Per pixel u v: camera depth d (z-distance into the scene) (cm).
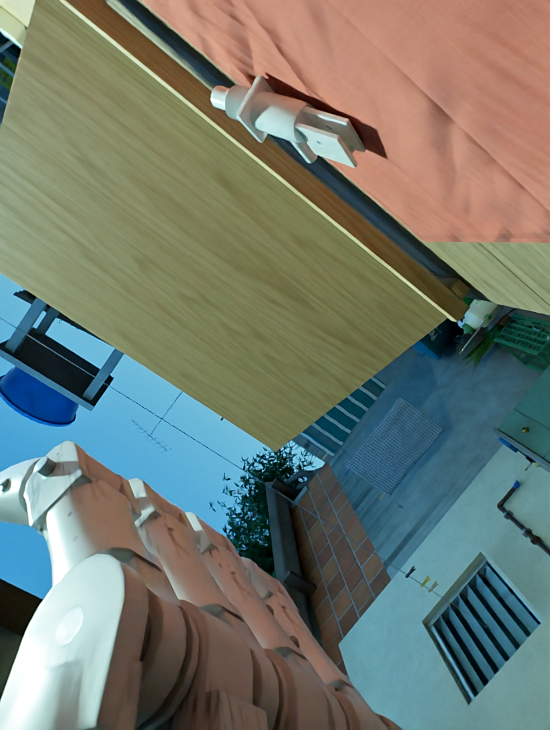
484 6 14.9
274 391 59.1
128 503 8.4
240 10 25.8
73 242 51.8
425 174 28.8
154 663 5.3
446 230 34.9
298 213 44.6
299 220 45.0
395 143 27.7
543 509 292.3
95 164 45.8
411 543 369.6
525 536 290.3
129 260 51.7
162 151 43.7
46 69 41.4
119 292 54.6
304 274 48.3
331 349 53.3
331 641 386.0
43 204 49.7
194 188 45.2
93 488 7.9
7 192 49.7
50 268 54.6
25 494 8.6
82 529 7.0
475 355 410.1
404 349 51.3
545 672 239.6
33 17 39.1
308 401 58.9
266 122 31.3
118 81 40.8
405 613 335.2
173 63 38.0
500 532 308.4
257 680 6.7
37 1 38.3
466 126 21.4
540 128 18.2
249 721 5.6
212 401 62.4
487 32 15.7
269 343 54.6
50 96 42.7
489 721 248.4
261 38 27.2
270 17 24.4
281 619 11.2
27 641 5.6
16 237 52.9
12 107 44.1
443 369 469.9
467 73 18.2
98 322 58.1
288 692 7.0
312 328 52.1
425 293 44.8
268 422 62.7
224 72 37.0
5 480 9.4
